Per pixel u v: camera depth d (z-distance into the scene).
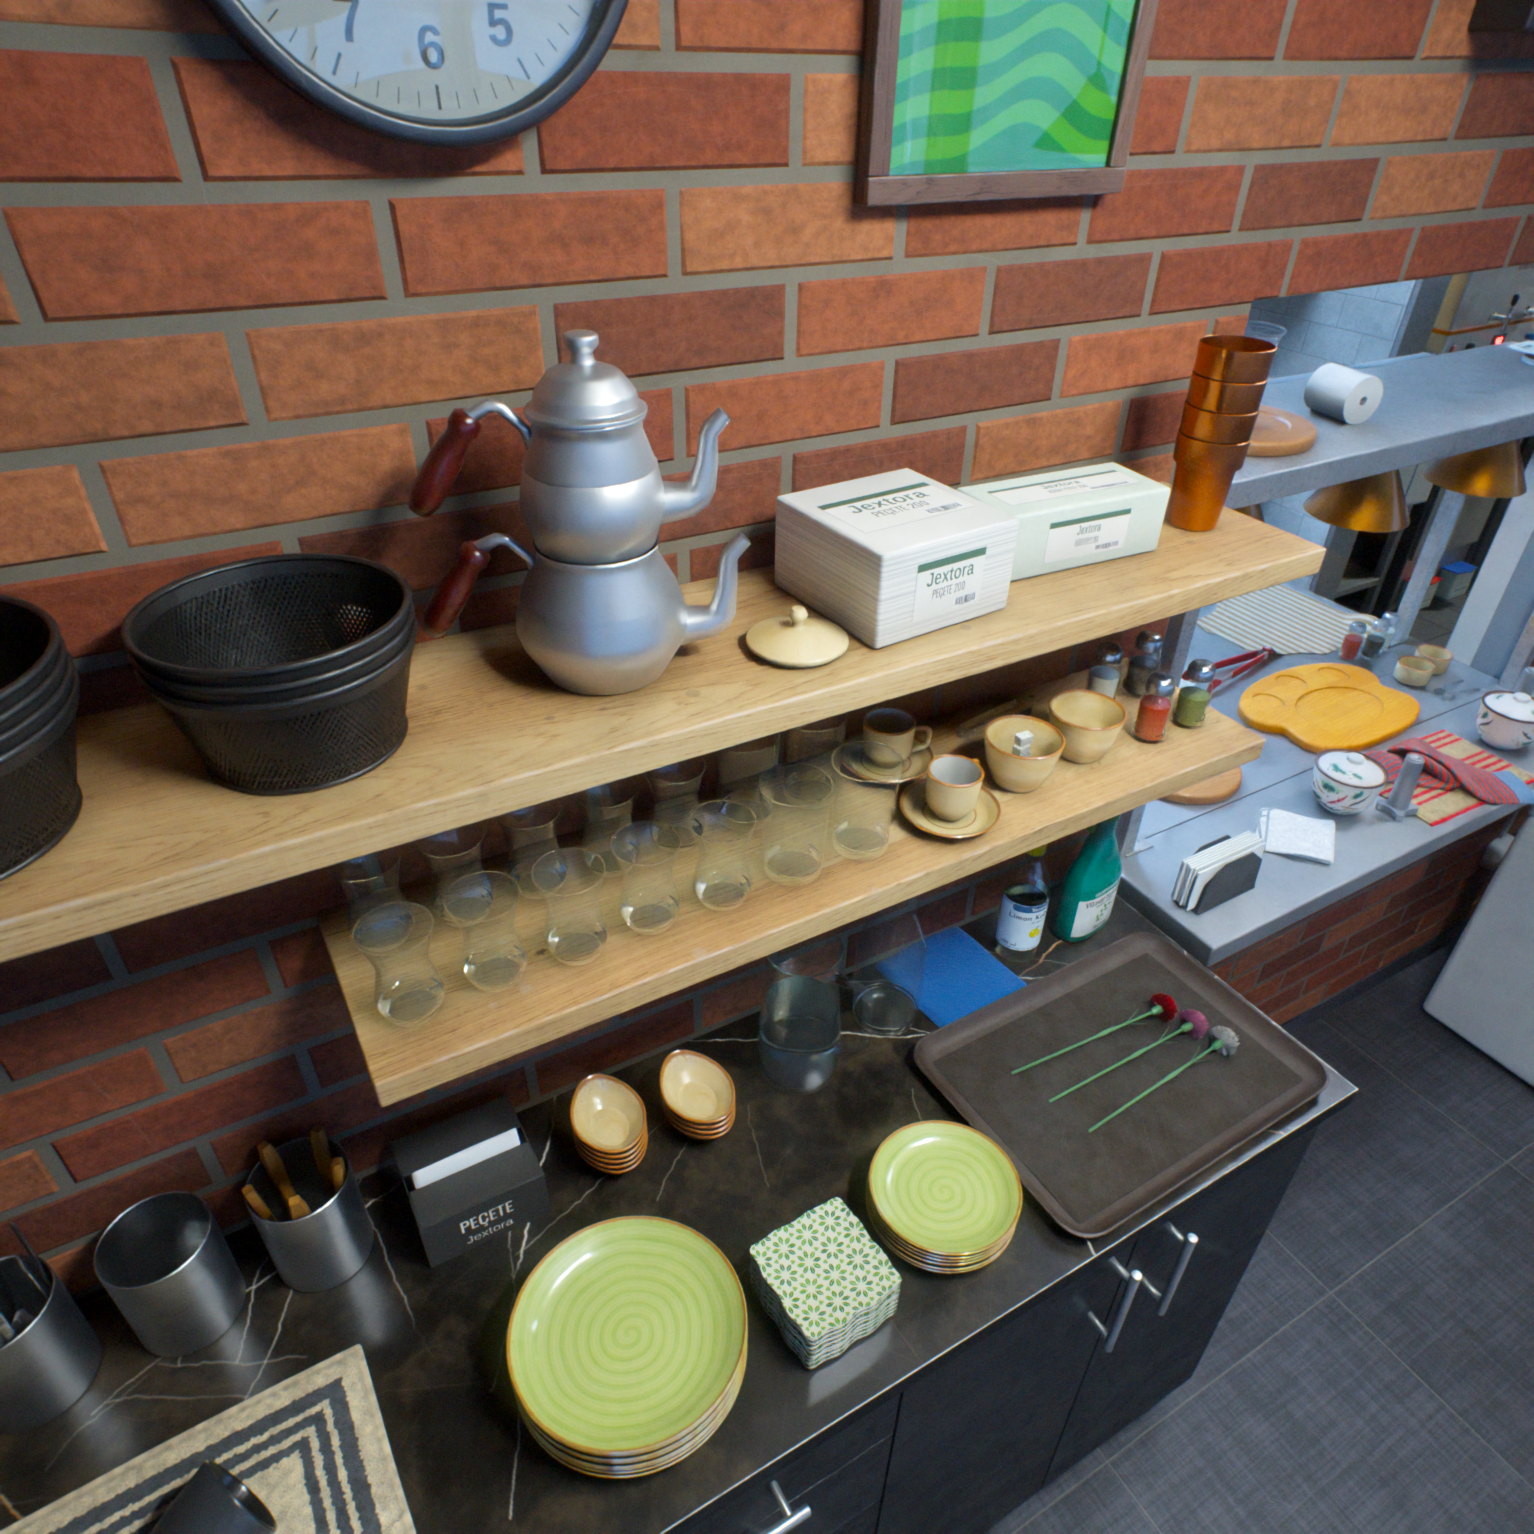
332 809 0.721
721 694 0.860
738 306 0.910
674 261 0.864
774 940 1.005
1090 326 1.126
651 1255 1.091
